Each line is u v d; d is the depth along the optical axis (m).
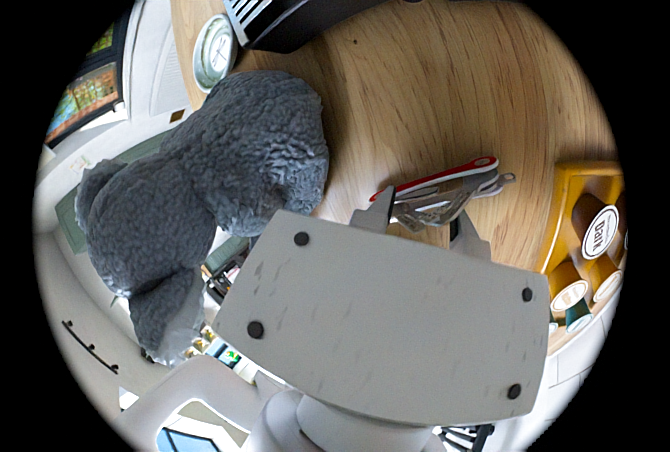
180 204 0.067
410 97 0.084
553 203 0.053
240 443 0.819
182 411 0.733
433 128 0.089
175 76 0.548
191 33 0.093
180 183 0.068
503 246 0.099
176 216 0.065
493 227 0.098
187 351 1.596
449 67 0.059
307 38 0.071
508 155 0.068
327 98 0.109
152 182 0.055
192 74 0.144
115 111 0.406
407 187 0.109
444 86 0.068
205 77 0.125
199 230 0.080
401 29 0.055
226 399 0.128
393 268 0.055
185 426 0.597
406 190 0.107
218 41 0.092
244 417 0.119
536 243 0.077
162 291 0.057
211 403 0.116
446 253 0.054
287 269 0.061
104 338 0.507
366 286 0.053
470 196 0.068
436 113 0.082
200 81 0.124
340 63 0.088
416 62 0.067
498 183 0.071
